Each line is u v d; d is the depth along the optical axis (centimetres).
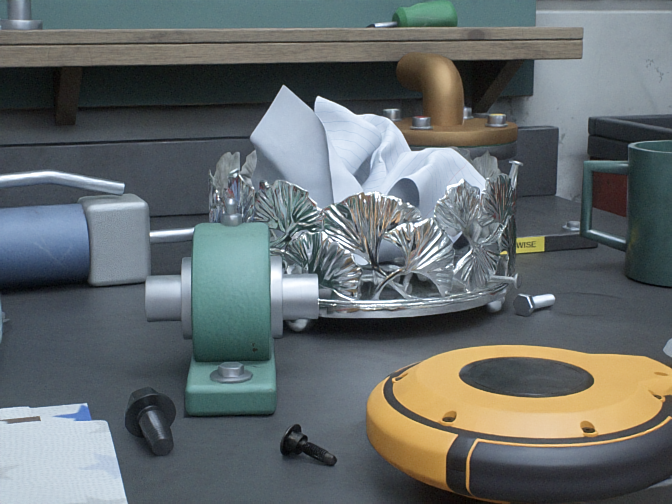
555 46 111.7
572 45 112.3
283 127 74.3
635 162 84.1
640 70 128.4
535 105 125.1
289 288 62.7
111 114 111.3
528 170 121.8
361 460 52.4
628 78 128.1
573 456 43.9
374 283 71.4
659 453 45.3
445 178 75.4
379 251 72.3
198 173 110.9
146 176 109.4
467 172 77.3
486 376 49.9
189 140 110.1
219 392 57.4
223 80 111.9
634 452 44.6
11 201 106.0
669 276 83.4
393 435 46.9
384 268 72.8
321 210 69.2
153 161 109.3
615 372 50.4
